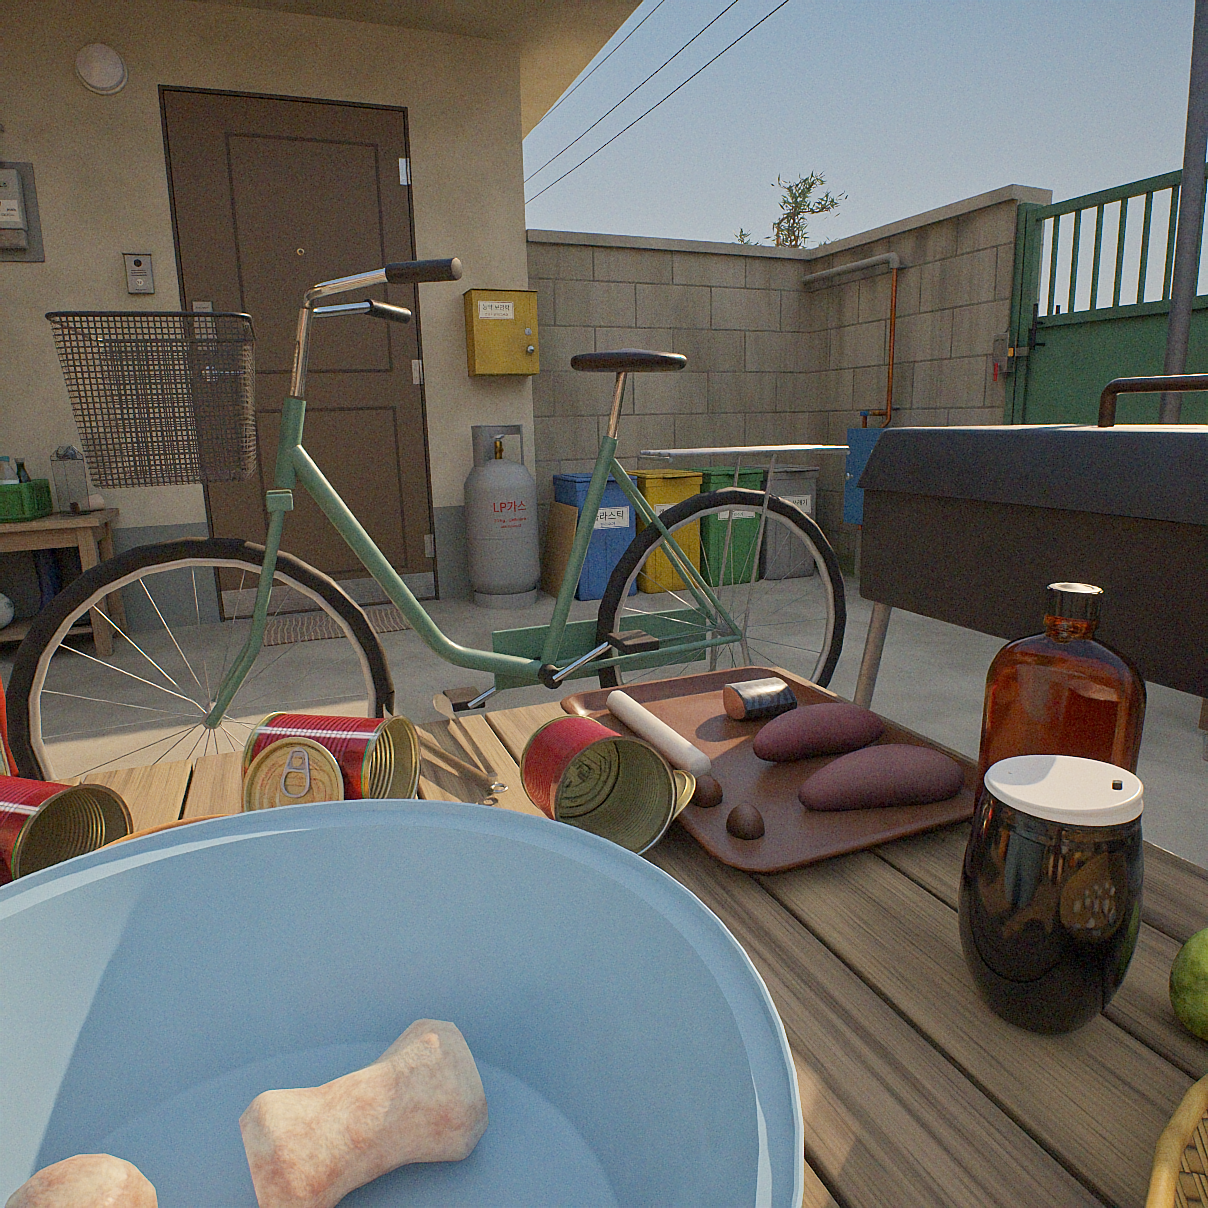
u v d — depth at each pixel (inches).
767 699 32.87
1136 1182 12.69
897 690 89.34
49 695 94.02
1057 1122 13.96
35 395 112.96
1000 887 15.43
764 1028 10.58
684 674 96.97
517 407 140.38
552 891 15.27
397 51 121.63
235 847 15.96
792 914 20.79
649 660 65.84
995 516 30.38
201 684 97.18
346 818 16.72
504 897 15.78
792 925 20.02
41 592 112.06
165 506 122.47
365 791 23.98
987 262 117.96
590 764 25.90
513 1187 12.87
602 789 26.08
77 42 106.08
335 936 16.22
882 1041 16.10
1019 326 114.32
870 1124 14.14
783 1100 9.40
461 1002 15.82
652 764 23.16
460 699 61.98
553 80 142.89
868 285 142.40
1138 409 99.81
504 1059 15.26
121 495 119.84
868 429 133.76
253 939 15.82
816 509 164.11
